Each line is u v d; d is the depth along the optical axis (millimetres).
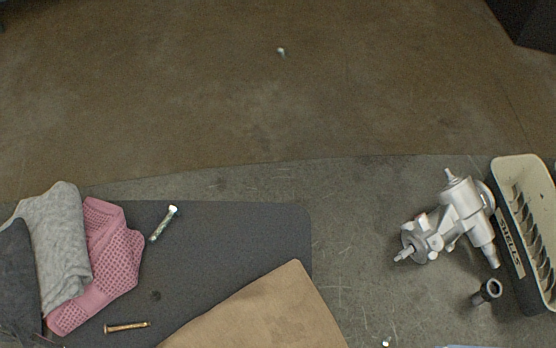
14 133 1718
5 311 563
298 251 627
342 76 1746
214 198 656
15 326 563
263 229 638
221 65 1773
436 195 589
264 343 588
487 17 1917
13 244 563
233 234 637
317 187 658
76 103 1744
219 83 1742
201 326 570
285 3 1898
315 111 1691
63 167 1652
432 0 1936
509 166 600
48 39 1889
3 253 575
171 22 1872
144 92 1742
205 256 629
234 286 616
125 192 664
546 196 586
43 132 1708
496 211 599
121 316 608
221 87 1736
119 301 614
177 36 1839
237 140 1657
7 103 1774
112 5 1940
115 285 585
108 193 665
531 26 1670
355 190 655
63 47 1860
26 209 615
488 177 595
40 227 594
